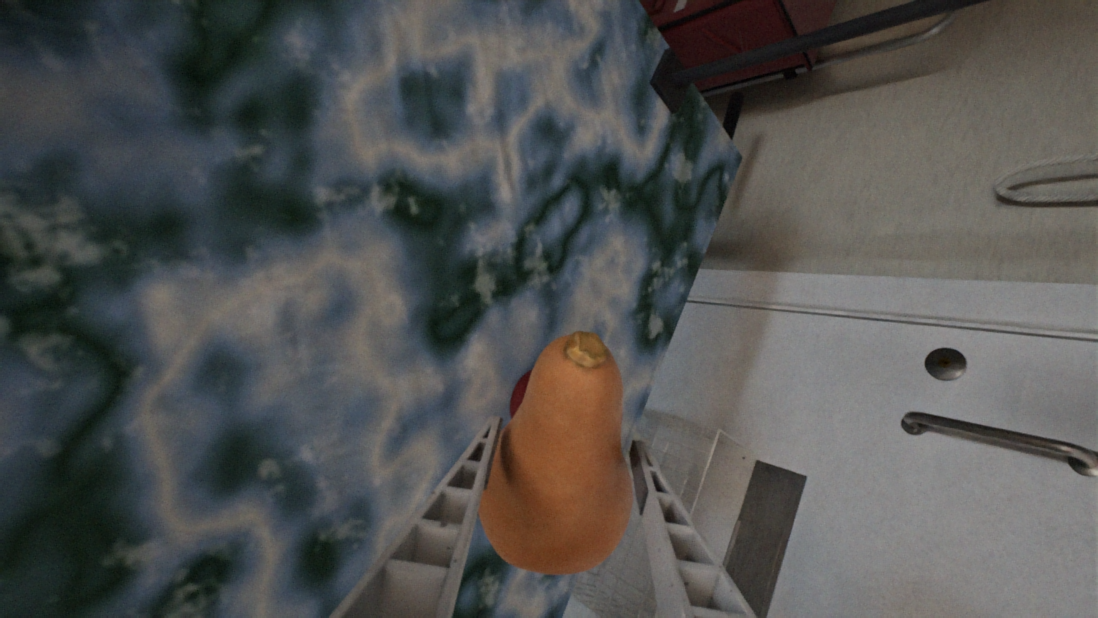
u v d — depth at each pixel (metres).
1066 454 0.608
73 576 0.351
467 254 0.529
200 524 0.397
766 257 1.061
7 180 0.316
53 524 0.342
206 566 0.402
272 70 0.402
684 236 0.766
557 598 0.657
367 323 0.468
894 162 0.974
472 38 0.512
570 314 0.629
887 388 0.807
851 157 1.040
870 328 0.866
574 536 0.193
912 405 0.774
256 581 0.426
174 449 0.382
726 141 0.816
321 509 0.455
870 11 1.190
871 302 0.864
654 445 1.031
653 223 0.717
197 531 0.396
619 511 0.203
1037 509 0.636
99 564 0.359
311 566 0.454
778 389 0.920
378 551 0.493
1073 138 0.797
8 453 0.326
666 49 0.696
